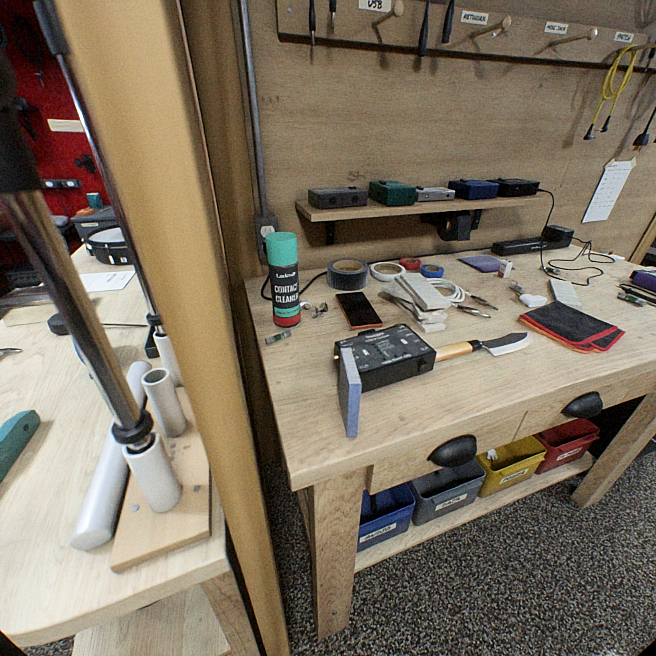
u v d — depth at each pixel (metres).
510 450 1.114
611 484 1.116
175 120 0.148
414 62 0.748
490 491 0.973
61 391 0.565
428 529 0.907
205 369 0.221
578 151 1.051
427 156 0.875
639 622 0.889
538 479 1.043
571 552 1.039
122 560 0.334
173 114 0.147
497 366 0.549
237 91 0.653
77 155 2.217
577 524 1.111
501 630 0.877
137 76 0.136
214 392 0.234
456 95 0.820
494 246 1.045
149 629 0.728
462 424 0.455
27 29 1.873
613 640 0.858
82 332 0.247
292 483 0.382
